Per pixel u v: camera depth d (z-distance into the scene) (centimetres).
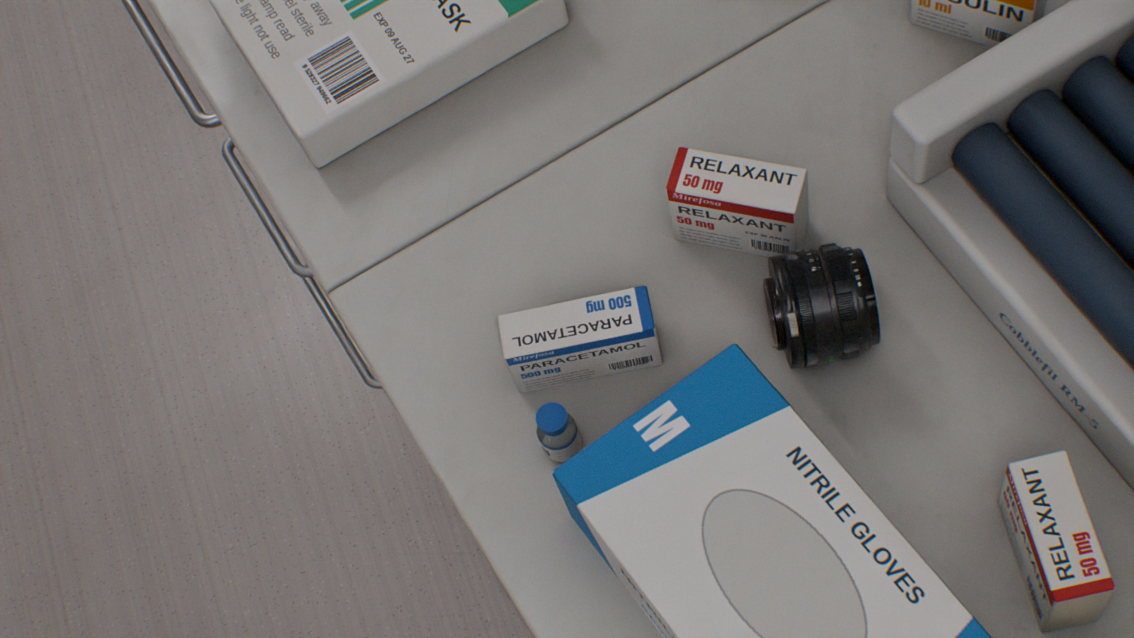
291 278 204.3
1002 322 89.3
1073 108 90.9
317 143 99.8
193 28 108.6
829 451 82.1
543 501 90.4
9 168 217.9
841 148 97.6
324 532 188.6
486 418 93.1
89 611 188.3
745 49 101.9
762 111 99.5
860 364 91.3
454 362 94.9
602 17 104.3
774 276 88.1
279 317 202.0
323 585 185.7
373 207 100.4
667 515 81.6
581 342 88.8
